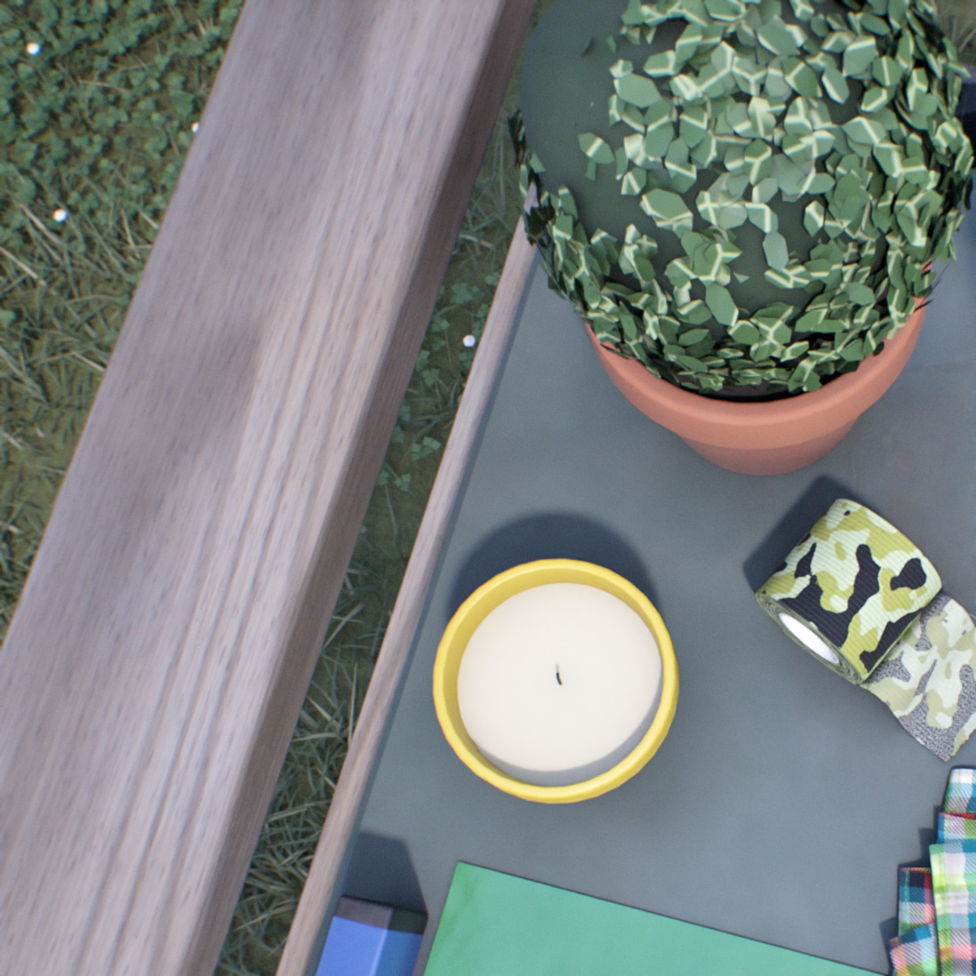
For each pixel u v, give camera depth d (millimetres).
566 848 605
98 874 450
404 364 505
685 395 524
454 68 507
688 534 633
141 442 481
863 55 419
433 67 507
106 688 463
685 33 413
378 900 604
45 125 2071
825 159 421
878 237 443
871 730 610
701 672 619
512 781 537
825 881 597
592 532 635
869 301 441
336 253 493
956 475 633
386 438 505
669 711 541
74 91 2083
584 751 552
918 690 600
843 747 609
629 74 414
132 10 2093
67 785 456
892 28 440
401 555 1931
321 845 691
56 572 472
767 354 451
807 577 571
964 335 647
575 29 429
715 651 621
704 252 421
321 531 473
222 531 473
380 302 488
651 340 476
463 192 520
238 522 473
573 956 594
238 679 462
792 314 445
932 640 595
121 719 460
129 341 489
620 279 454
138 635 466
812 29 420
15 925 448
